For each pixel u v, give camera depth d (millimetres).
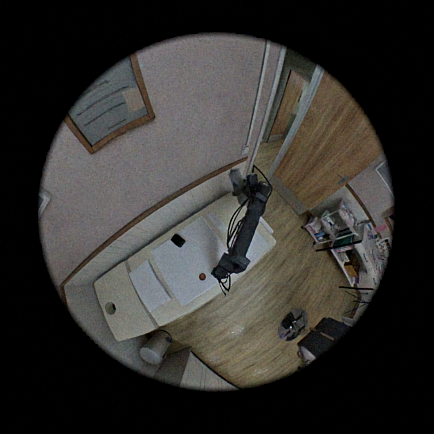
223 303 1038
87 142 131
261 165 2119
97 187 254
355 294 724
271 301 1014
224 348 721
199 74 178
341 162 612
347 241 786
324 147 706
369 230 545
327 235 1263
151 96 174
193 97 244
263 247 708
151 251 700
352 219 730
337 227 951
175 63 119
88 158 171
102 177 249
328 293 915
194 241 745
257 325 870
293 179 1334
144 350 411
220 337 809
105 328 355
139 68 81
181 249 717
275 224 1506
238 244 319
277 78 252
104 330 328
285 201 1699
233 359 618
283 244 1362
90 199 254
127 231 539
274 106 1643
